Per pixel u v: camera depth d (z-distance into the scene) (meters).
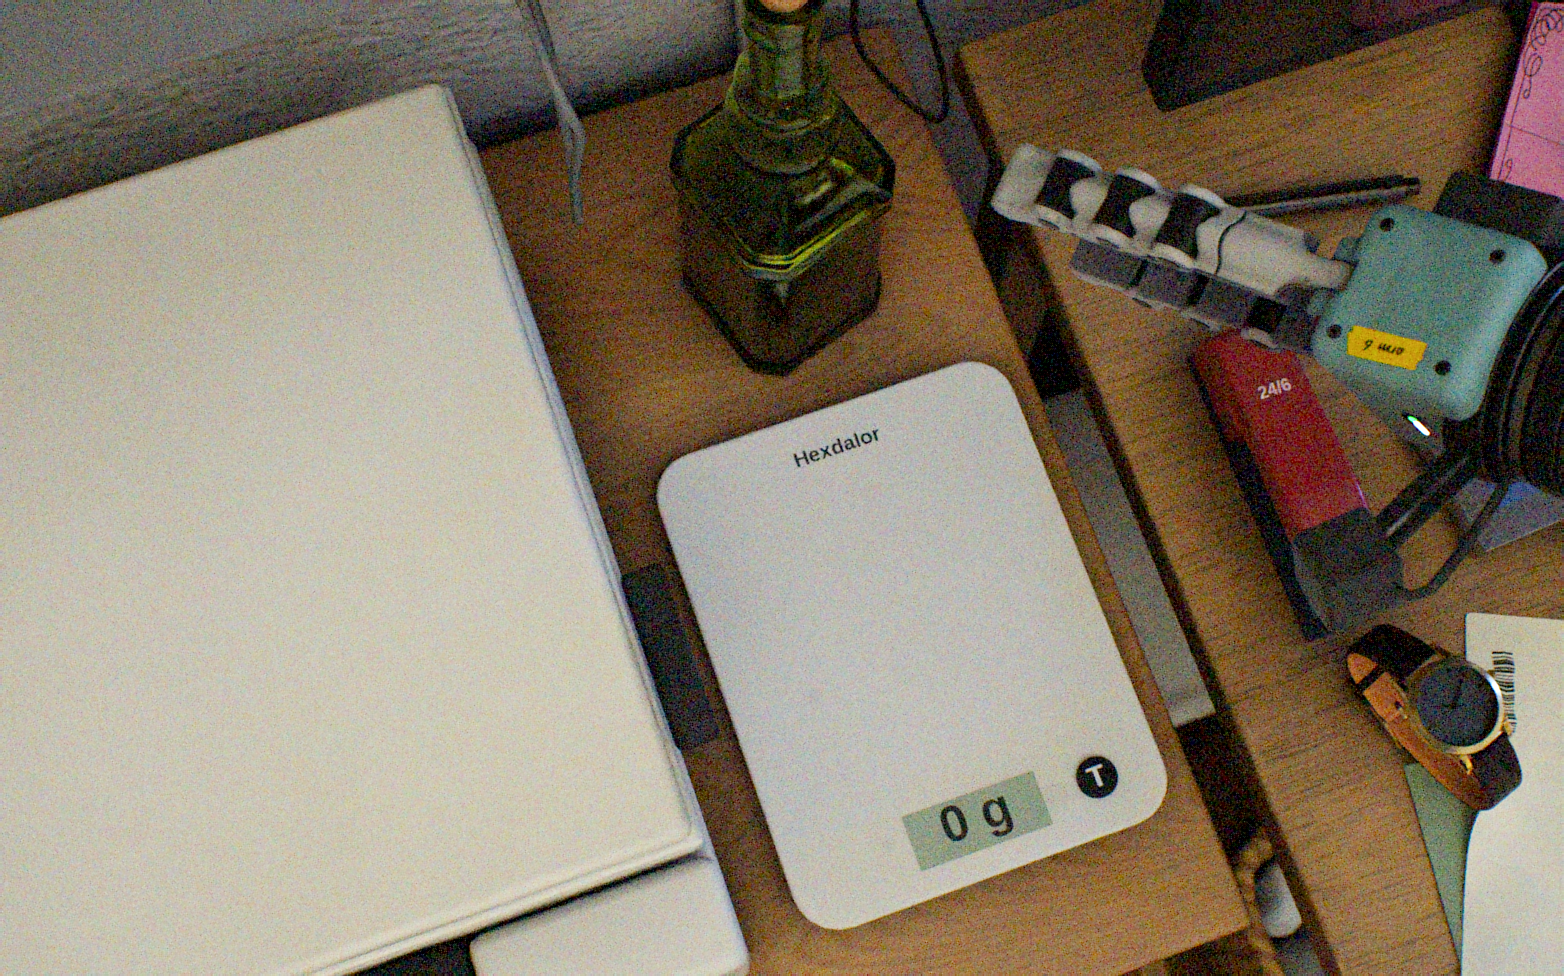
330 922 0.660
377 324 0.718
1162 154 0.920
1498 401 0.542
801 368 0.912
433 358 0.715
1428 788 0.839
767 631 0.860
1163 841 0.853
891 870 0.832
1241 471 0.872
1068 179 0.627
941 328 0.917
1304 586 0.570
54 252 0.725
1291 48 0.760
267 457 0.704
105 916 0.660
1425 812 0.836
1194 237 0.596
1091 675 0.855
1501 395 0.541
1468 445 0.553
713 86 0.951
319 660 0.684
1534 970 0.818
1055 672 0.855
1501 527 0.856
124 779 0.673
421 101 0.742
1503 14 0.941
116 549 0.695
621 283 0.923
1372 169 0.918
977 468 0.880
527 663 0.684
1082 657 0.857
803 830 0.836
